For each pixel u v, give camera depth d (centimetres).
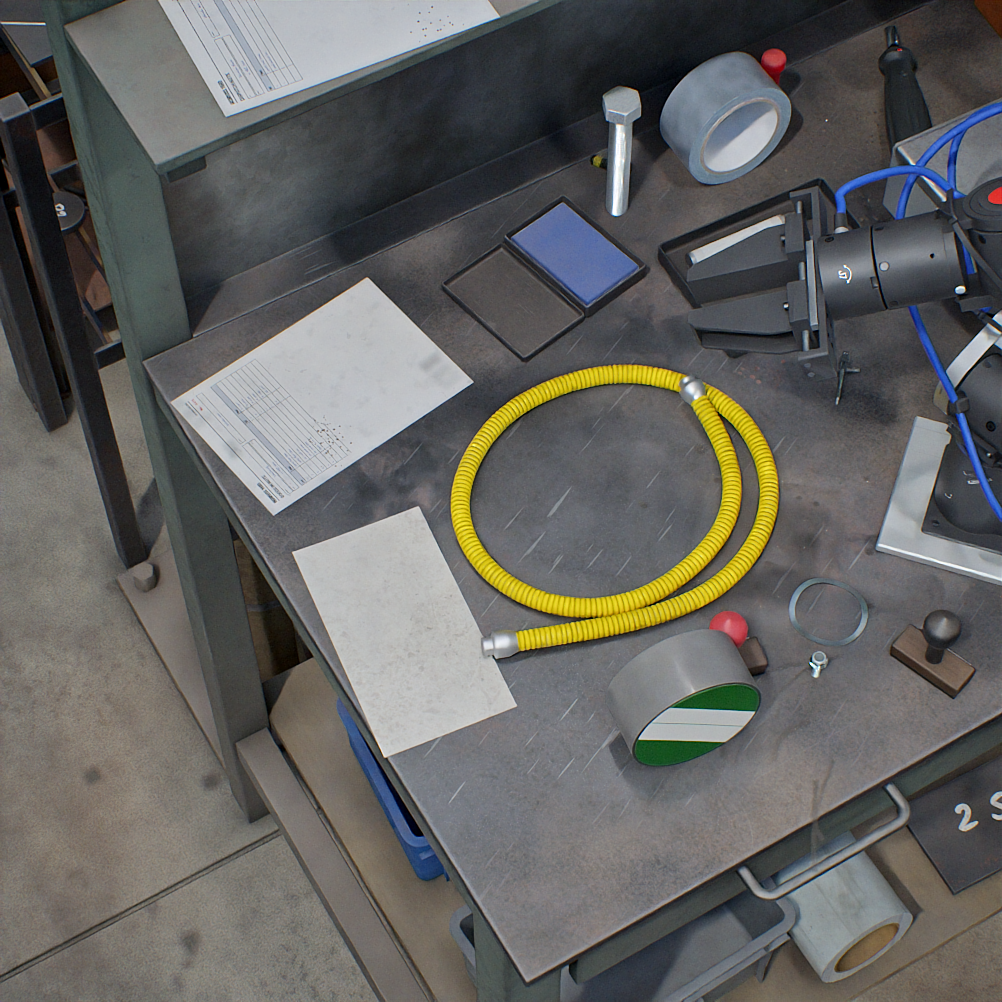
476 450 178.7
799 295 145.8
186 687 267.3
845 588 172.5
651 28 196.6
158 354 186.6
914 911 229.2
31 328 274.9
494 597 172.6
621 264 189.5
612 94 184.2
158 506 284.9
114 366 297.7
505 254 191.8
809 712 166.5
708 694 156.7
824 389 183.4
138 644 273.4
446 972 226.2
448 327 187.7
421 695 167.7
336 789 238.1
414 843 221.2
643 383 183.2
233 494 178.5
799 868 220.7
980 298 145.5
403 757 164.9
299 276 191.1
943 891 230.4
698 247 191.7
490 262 191.3
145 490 286.3
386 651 170.0
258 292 190.2
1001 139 184.6
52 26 158.1
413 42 153.0
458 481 177.0
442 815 162.2
